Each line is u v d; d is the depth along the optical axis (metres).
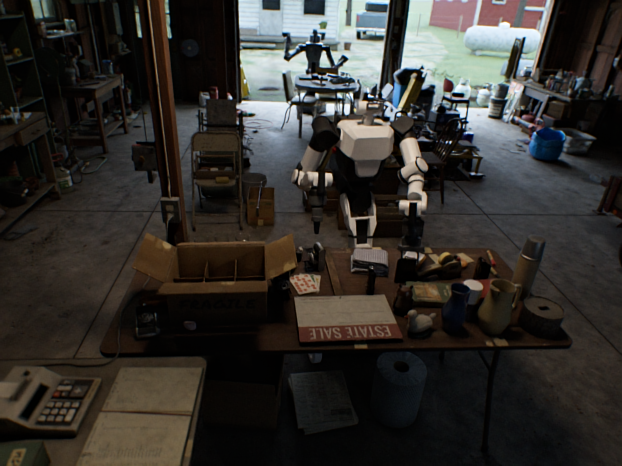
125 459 1.227
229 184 3.805
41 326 2.789
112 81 5.836
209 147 3.966
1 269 3.320
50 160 4.230
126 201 4.464
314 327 1.737
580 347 2.836
